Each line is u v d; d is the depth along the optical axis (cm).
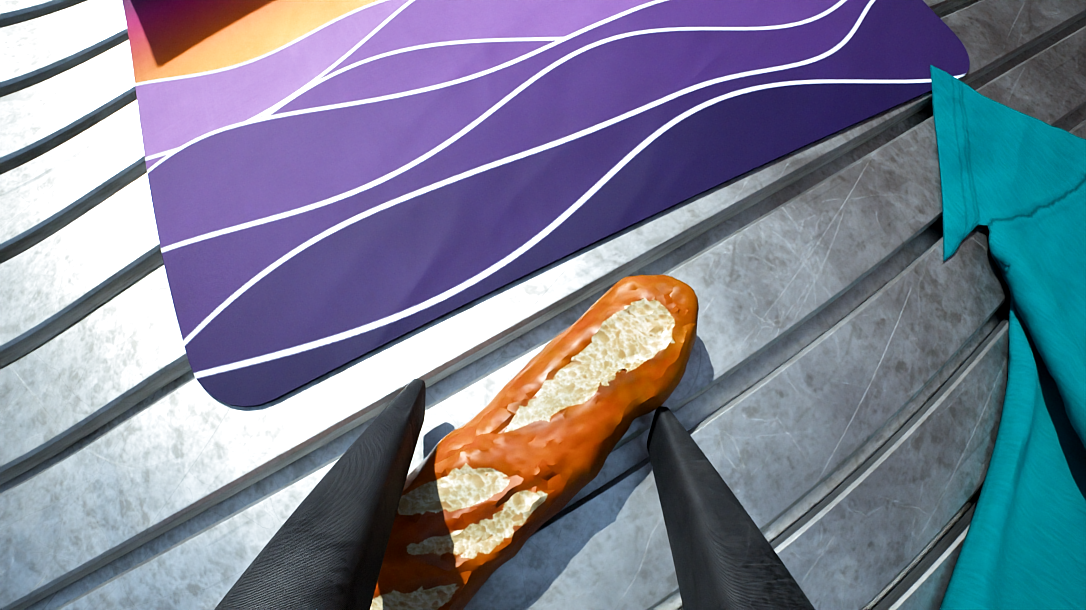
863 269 21.2
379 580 14.4
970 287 21.4
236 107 22.2
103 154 21.4
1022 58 28.9
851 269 21.2
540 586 17.0
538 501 15.5
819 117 23.5
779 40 25.0
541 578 17.1
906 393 19.6
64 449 18.0
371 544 11.2
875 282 22.4
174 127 21.8
